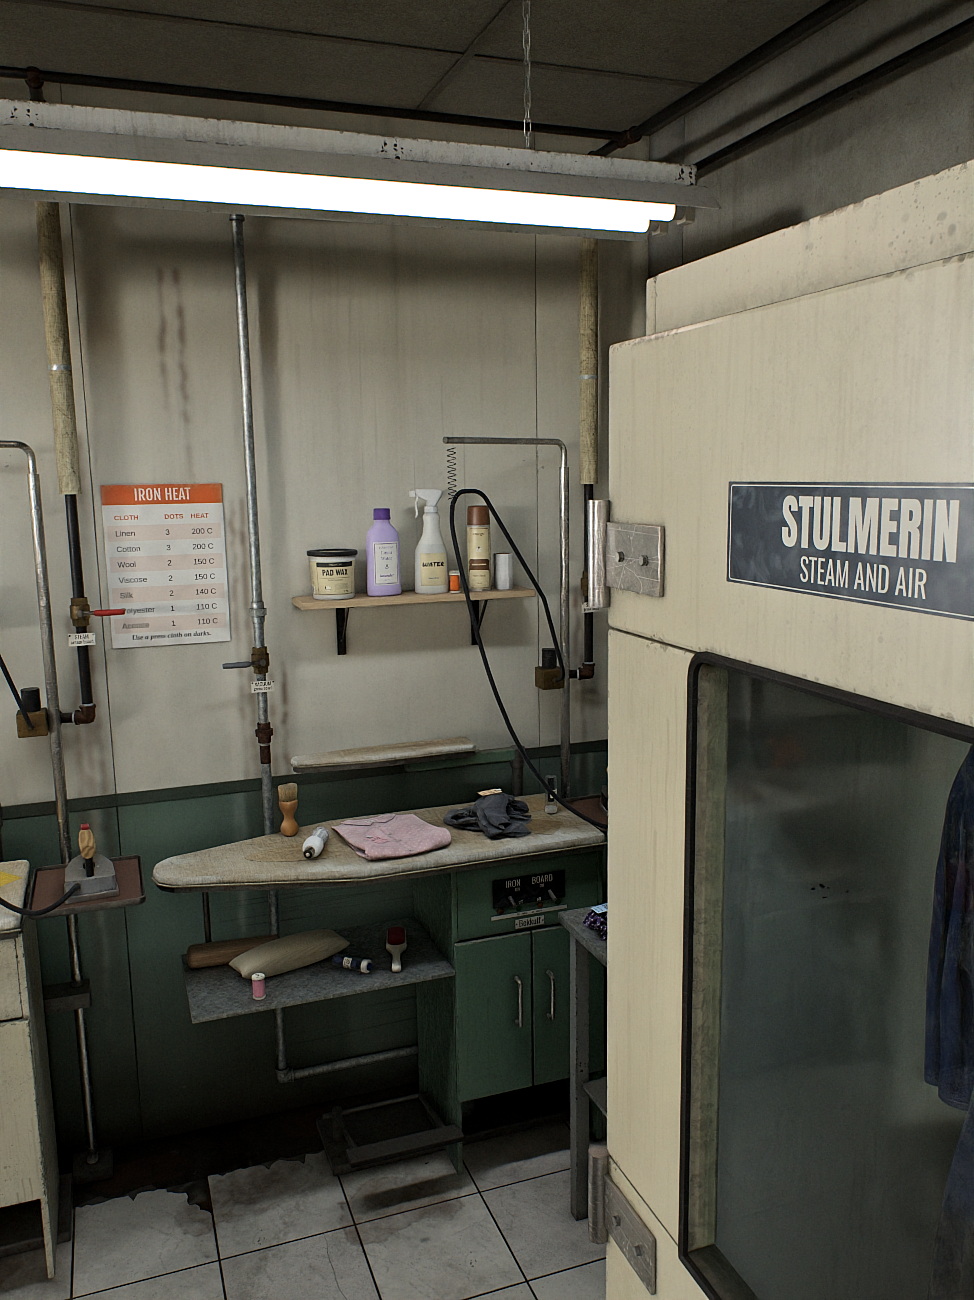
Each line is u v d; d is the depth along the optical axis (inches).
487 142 113.67
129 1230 103.57
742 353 30.06
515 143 114.75
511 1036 108.18
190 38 91.55
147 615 108.74
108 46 92.74
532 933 107.28
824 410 26.87
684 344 32.95
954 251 24.53
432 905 110.86
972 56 76.47
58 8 85.60
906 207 25.85
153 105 101.94
